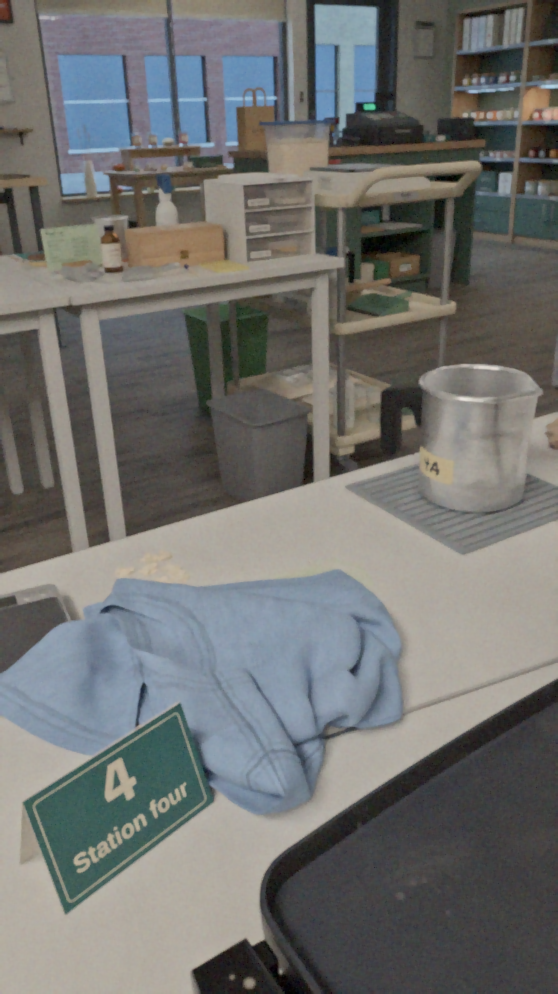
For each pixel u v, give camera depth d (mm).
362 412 2730
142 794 414
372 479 818
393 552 692
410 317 2434
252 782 426
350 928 316
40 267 2157
